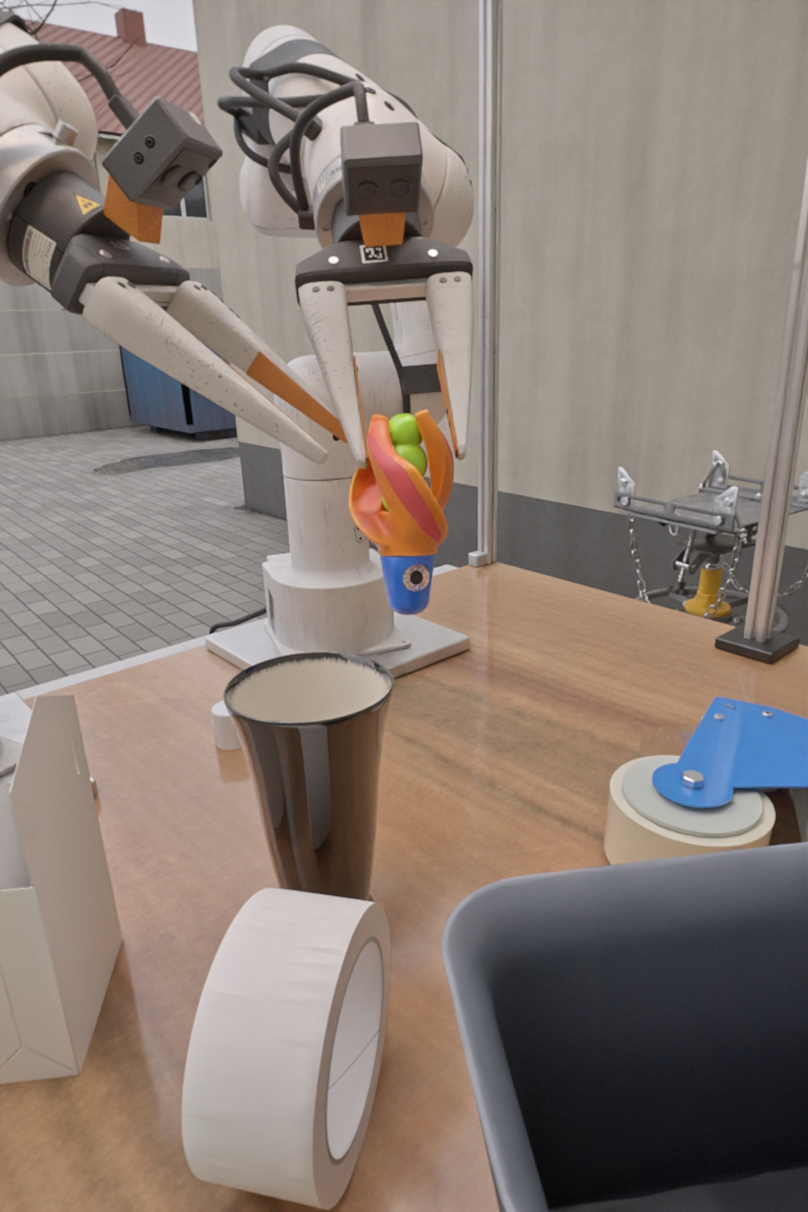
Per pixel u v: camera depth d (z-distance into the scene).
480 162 0.924
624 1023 0.274
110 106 0.363
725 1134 0.295
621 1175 0.294
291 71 0.545
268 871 0.490
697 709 0.673
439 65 3.060
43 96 0.400
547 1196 0.293
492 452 1.044
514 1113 0.200
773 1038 0.283
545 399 3.059
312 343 0.448
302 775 0.376
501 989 0.260
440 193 0.523
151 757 0.626
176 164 0.366
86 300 0.359
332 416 0.437
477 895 0.263
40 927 0.329
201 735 0.657
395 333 0.767
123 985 0.408
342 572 0.753
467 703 0.697
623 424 2.810
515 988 0.265
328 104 0.445
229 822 0.540
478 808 0.546
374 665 0.425
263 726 0.364
